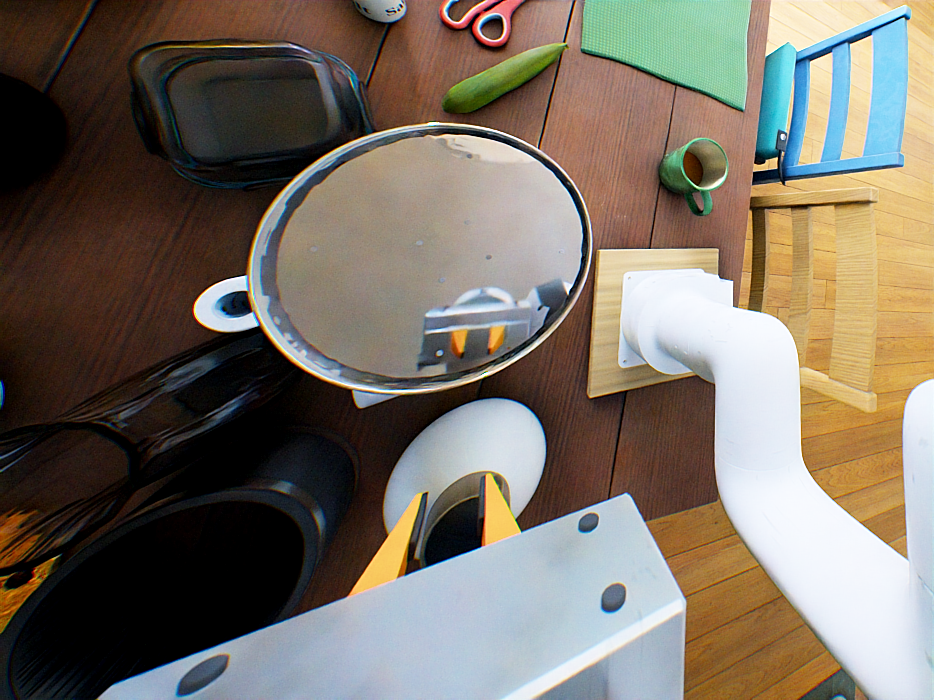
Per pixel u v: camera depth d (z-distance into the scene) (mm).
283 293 229
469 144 290
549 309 307
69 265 304
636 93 594
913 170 2343
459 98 434
